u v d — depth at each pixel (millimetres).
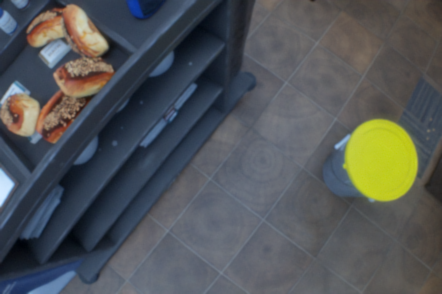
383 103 1543
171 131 1036
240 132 1510
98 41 475
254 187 1450
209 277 1357
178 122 1043
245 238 1397
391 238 1384
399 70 1590
